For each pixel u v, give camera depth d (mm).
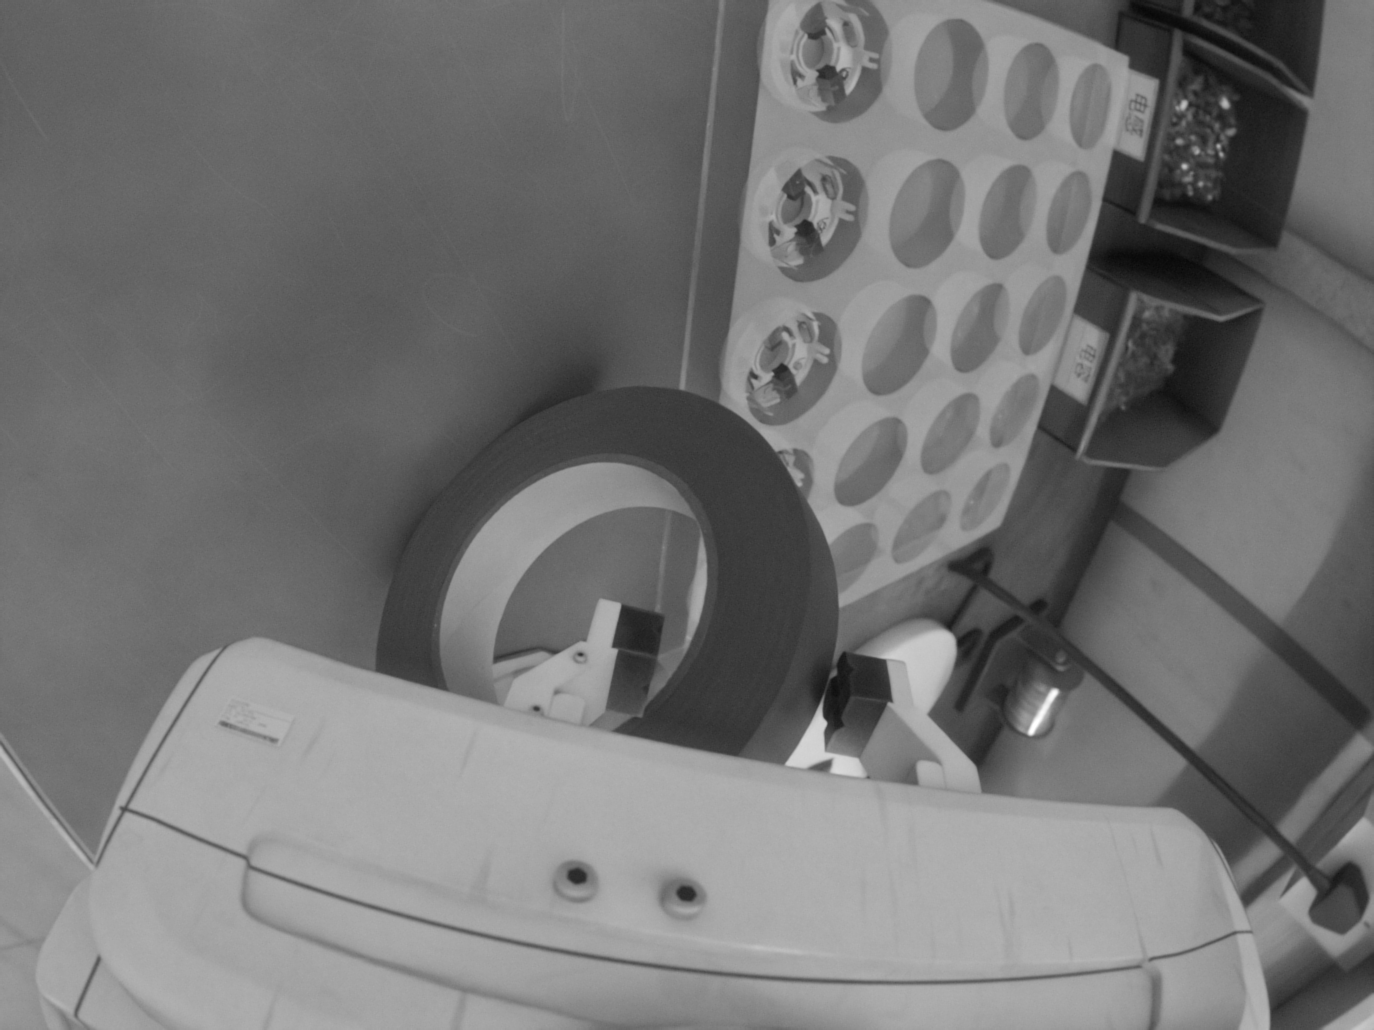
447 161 185
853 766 499
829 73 217
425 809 110
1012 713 608
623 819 116
